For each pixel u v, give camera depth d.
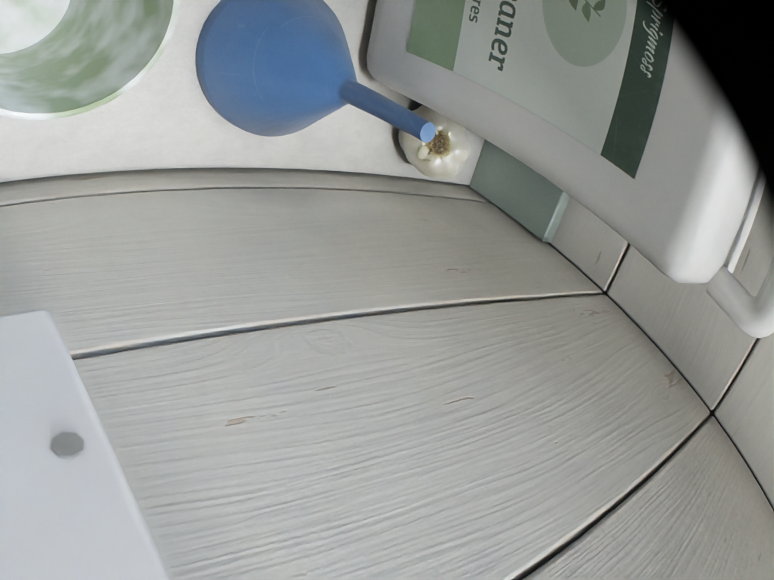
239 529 0.134
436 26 0.184
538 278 0.253
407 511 0.140
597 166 0.138
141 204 0.250
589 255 0.268
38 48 0.199
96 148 0.257
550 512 0.141
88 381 0.166
